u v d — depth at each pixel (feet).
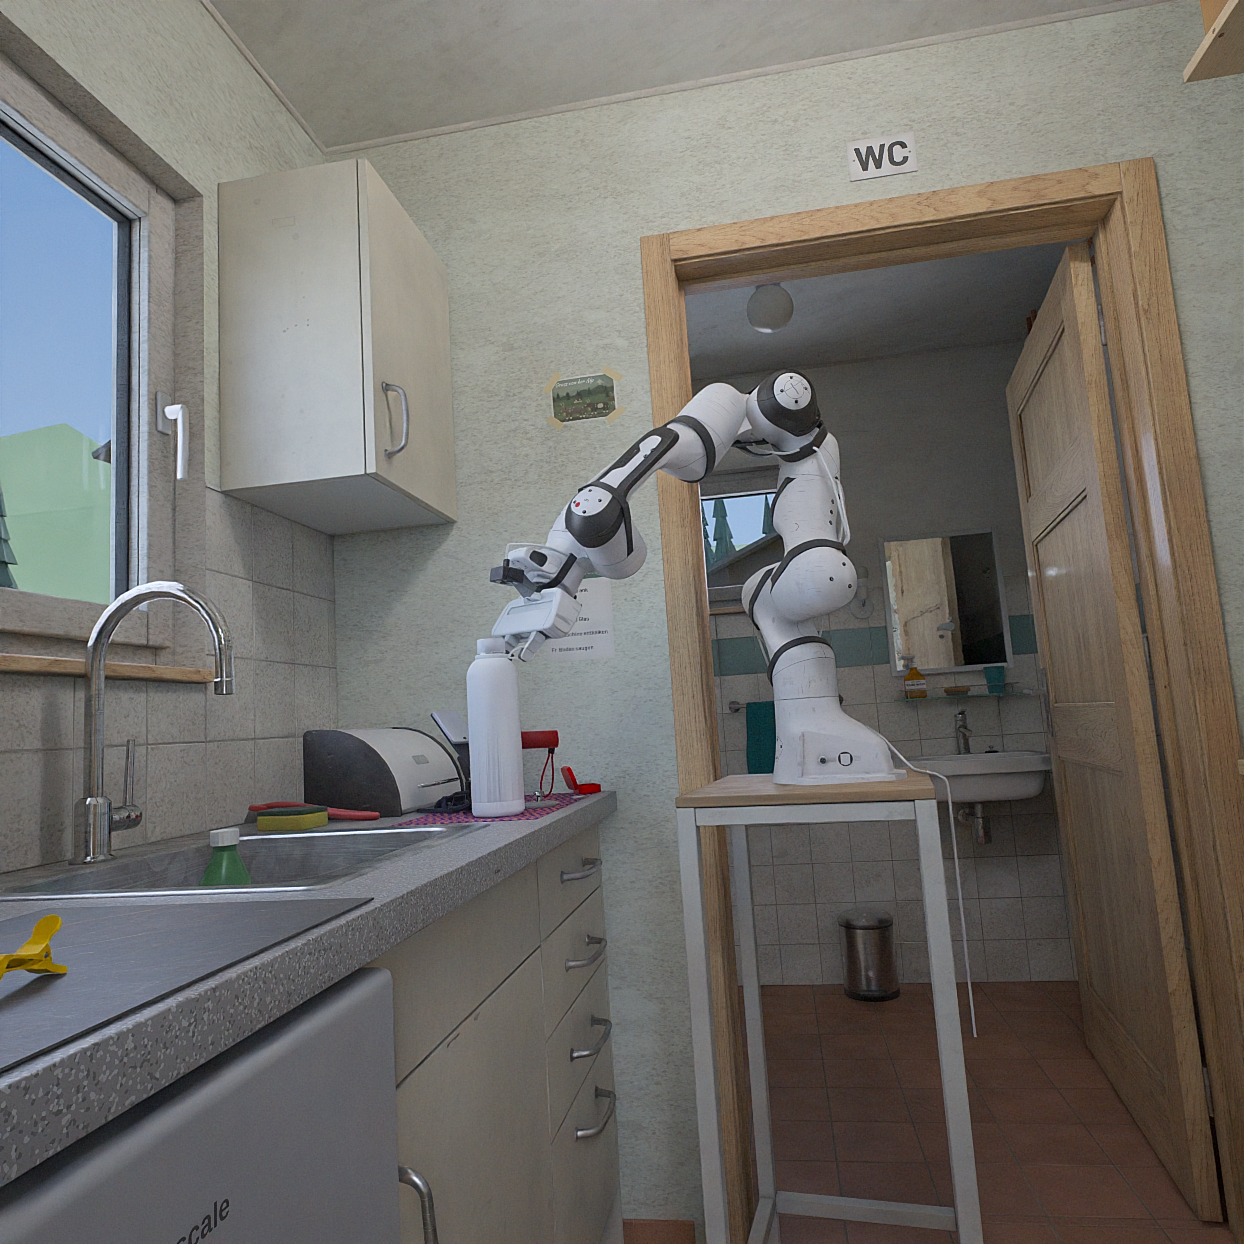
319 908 2.277
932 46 6.040
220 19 5.459
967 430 11.165
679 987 5.634
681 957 5.653
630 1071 5.629
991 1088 7.566
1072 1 5.794
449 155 6.594
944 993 3.861
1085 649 7.016
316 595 6.095
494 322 6.377
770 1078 8.065
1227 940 5.131
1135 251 5.616
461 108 6.417
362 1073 2.155
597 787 5.600
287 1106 1.833
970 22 5.917
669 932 5.683
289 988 1.876
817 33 5.926
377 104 6.321
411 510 5.811
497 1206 3.348
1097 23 5.861
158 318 4.850
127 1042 1.414
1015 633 10.794
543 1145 3.988
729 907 5.883
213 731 4.854
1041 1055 8.183
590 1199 4.737
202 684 4.798
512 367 6.314
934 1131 6.864
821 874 10.872
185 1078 1.647
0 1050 1.313
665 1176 5.521
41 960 1.705
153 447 4.721
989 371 11.200
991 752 10.415
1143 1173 6.075
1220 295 5.535
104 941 2.042
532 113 6.476
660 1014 5.636
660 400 6.053
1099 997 7.665
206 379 5.060
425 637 6.199
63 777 3.812
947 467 11.157
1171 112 5.713
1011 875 10.497
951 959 3.866
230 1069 1.693
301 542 5.955
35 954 1.689
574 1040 4.686
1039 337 7.370
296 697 5.728
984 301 10.072
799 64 6.158
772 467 11.685
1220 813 5.175
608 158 6.366
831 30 5.908
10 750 3.565
